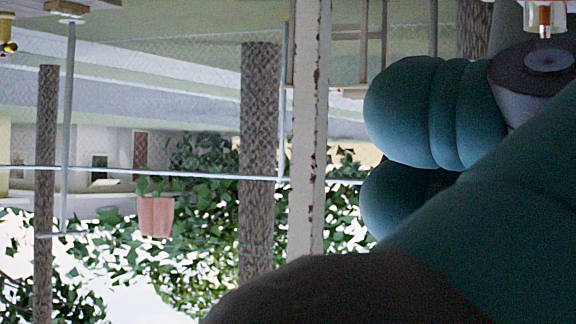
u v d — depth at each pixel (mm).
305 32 1679
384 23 4996
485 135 86
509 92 82
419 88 90
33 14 2407
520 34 858
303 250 1675
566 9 706
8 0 2180
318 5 1666
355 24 4754
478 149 87
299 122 1683
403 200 104
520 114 83
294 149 1688
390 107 91
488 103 85
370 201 107
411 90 90
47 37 6976
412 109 90
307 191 1673
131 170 6552
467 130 87
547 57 85
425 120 89
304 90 1679
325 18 1686
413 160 93
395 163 108
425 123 89
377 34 5029
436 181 103
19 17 2467
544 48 88
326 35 1693
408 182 104
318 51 1665
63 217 6085
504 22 890
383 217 106
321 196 1699
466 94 87
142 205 5954
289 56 4970
